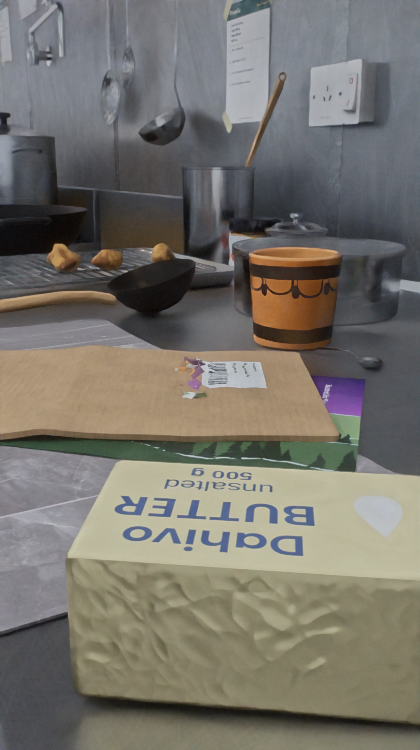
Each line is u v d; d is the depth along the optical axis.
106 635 0.226
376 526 0.238
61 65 2.206
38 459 0.427
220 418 0.480
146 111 1.715
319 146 1.159
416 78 0.960
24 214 1.703
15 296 0.876
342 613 0.215
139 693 0.232
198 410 0.497
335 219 1.147
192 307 0.884
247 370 0.591
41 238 1.396
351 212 1.112
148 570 0.218
